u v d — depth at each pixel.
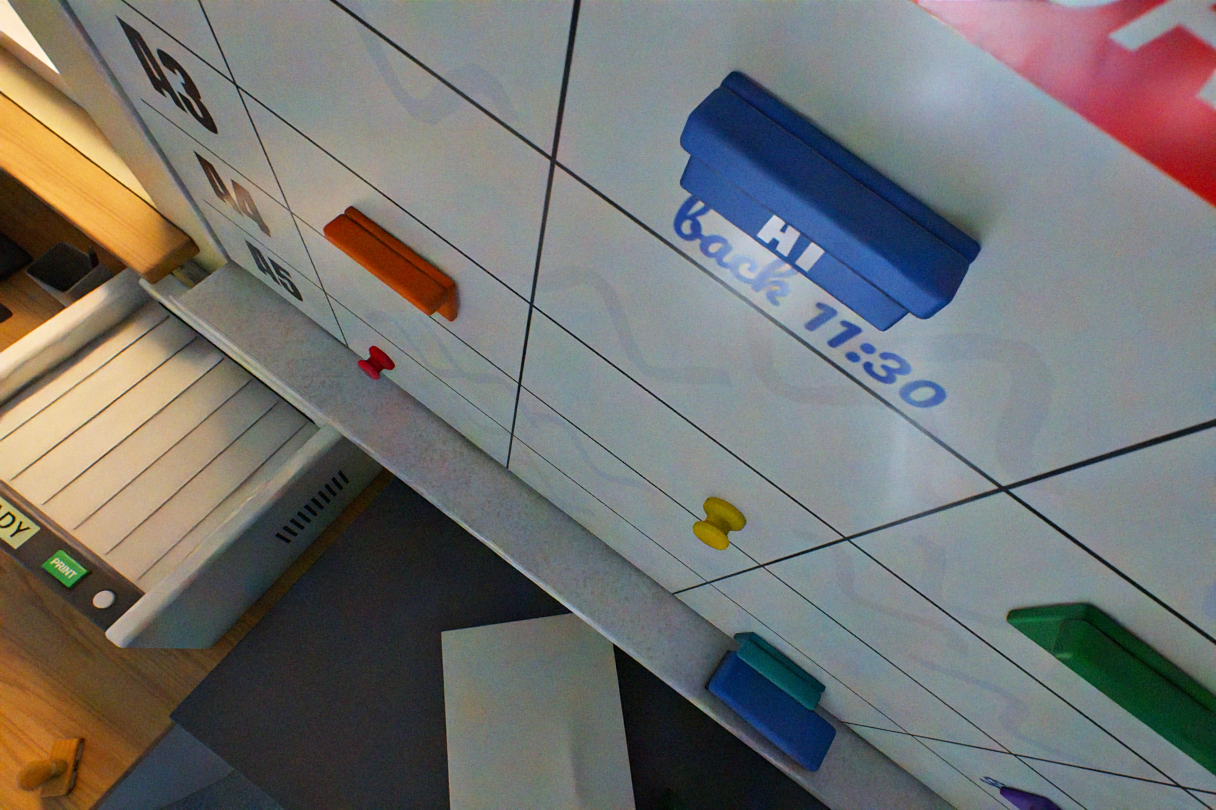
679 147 0.189
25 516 0.672
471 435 0.590
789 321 0.219
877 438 0.239
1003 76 0.127
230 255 0.615
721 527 0.361
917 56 0.133
